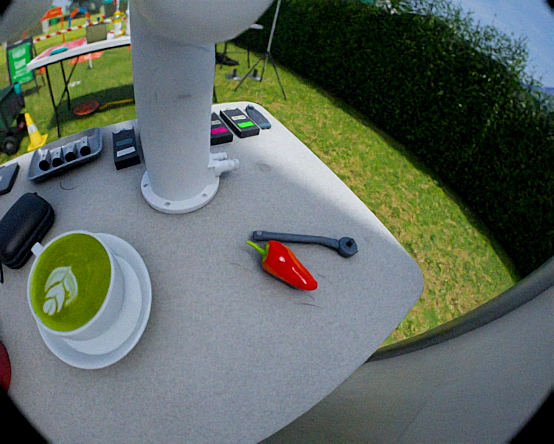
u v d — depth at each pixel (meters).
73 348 0.133
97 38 1.052
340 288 0.271
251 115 0.515
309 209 0.354
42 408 0.073
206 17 0.100
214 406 0.150
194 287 0.232
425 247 1.394
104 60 2.861
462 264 1.357
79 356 0.127
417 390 0.251
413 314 1.019
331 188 0.402
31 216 0.179
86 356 0.132
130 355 0.160
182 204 0.293
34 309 0.104
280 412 0.158
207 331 0.203
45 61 0.823
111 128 0.390
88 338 0.126
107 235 0.217
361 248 0.323
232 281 0.249
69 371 0.119
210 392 0.160
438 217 1.664
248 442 0.130
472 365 0.195
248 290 0.246
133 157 0.323
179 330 0.195
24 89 1.862
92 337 0.130
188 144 0.240
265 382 0.178
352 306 0.256
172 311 0.207
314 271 0.281
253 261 0.273
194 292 0.228
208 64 0.198
